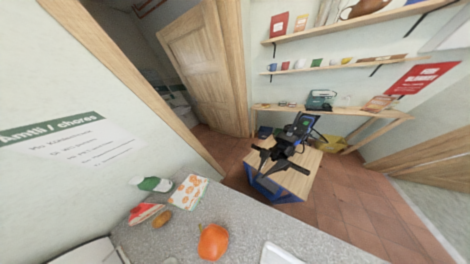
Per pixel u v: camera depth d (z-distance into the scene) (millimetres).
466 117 609
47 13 180
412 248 637
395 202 845
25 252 217
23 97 180
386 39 663
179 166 543
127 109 305
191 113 2385
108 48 241
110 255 256
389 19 589
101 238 296
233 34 746
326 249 252
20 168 192
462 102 637
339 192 951
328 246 255
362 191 940
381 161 989
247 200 365
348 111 928
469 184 780
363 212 810
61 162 229
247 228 300
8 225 195
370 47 712
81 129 241
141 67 1401
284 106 1223
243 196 378
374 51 718
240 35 743
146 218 345
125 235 313
